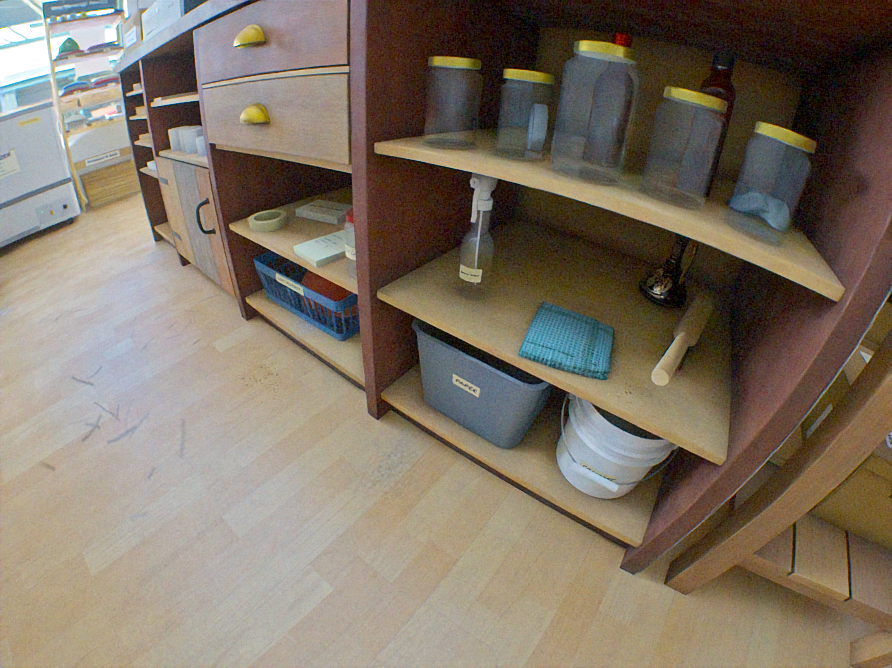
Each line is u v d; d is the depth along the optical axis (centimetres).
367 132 49.3
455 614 50.7
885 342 22.9
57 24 133.9
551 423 75.3
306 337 94.9
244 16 52.6
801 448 33.2
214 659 39.6
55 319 106.4
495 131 69.8
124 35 103.6
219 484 66.9
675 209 34.0
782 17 24.2
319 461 74.5
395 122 52.6
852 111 24.5
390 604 51.7
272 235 88.3
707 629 43.5
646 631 45.6
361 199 55.7
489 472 74.5
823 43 24.8
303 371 96.5
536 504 68.3
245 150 73.8
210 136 78.2
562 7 51.3
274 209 104.3
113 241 165.3
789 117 49.3
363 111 47.6
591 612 49.8
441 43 52.1
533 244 86.3
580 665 42.4
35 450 62.6
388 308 70.9
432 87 55.3
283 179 103.4
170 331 106.2
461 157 44.0
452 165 45.1
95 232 177.4
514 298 65.8
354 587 53.6
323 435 80.2
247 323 112.1
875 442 23.1
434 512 66.6
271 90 57.0
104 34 188.2
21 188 149.9
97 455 66.3
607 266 79.5
